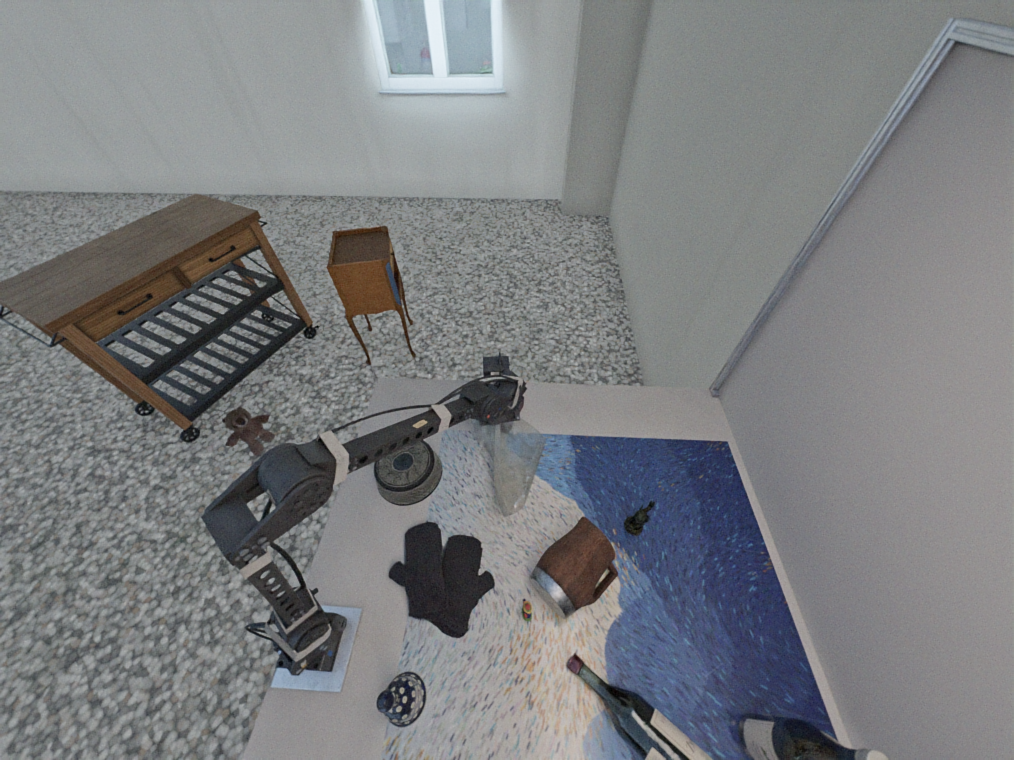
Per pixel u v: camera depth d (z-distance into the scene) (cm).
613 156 333.1
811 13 102.5
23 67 342.8
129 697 142.7
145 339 270.6
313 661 73.1
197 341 197.5
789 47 111.0
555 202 394.5
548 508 99.1
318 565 91.4
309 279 314.2
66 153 399.9
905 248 62.8
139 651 151.9
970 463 52.8
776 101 116.0
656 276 220.6
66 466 206.1
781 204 111.5
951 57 56.8
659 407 119.6
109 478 201.0
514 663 78.3
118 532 182.6
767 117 120.2
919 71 59.8
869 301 69.1
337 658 78.6
